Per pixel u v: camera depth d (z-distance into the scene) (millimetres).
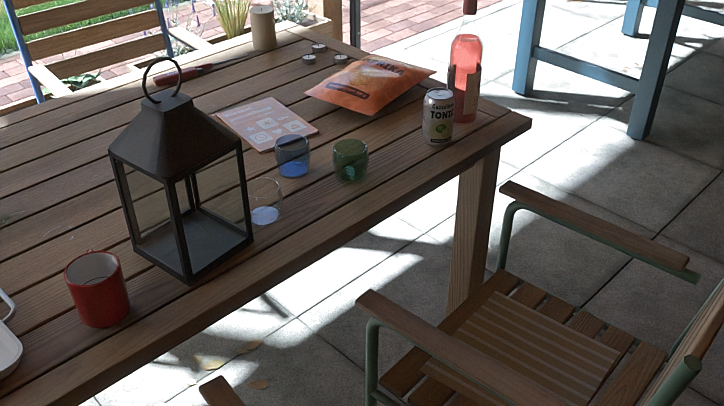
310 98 1637
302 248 1170
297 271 1278
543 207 1410
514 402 1011
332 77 1604
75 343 990
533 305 1480
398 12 4273
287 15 3009
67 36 2124
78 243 1183
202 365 1916
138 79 1736
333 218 1240
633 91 2876
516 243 2368
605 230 1340
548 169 2759
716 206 2543
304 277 2229
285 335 2017
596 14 4248
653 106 2841
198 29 4058
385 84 1563
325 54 1855
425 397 1279
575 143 2929
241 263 1145
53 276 1120
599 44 3843
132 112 1585
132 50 2273
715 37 3945
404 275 2234
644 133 2902
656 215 2497
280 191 1312
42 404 899
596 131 3016
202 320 1047
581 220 1367
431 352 1099
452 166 1386
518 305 1479
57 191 1317
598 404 1261
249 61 1820
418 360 1354
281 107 1584
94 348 982
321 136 1486
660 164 2788
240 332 2027
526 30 3113
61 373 943
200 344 1988
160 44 2330
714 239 2379
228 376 1889
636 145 2915
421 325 1131
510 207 1486
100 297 977
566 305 1479
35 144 1467
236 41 1937
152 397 1829
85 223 1236
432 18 4193
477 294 1510
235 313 2093
